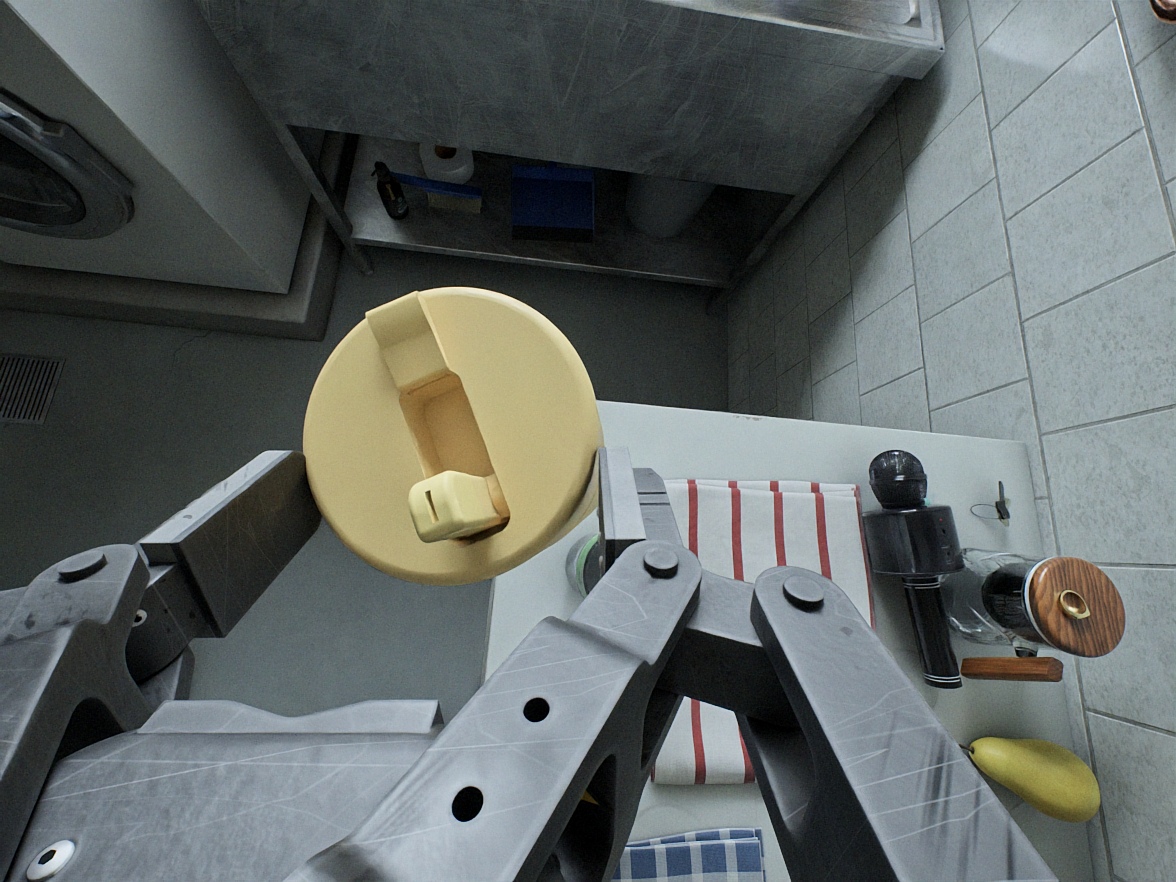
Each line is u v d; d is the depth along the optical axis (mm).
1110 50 530
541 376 109
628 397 1498
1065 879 472
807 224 1141
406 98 865
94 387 1338
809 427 554
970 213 692
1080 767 440
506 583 480
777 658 56
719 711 468
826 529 520
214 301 1287
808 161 941
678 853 437
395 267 1515
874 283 885
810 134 881
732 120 864
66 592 65
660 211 1283
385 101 874
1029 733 501
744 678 64
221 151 1000
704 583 71
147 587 73
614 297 1573
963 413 674
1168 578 444
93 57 715
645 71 787
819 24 702
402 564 106
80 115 763
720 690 67
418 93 854
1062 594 408
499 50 770
